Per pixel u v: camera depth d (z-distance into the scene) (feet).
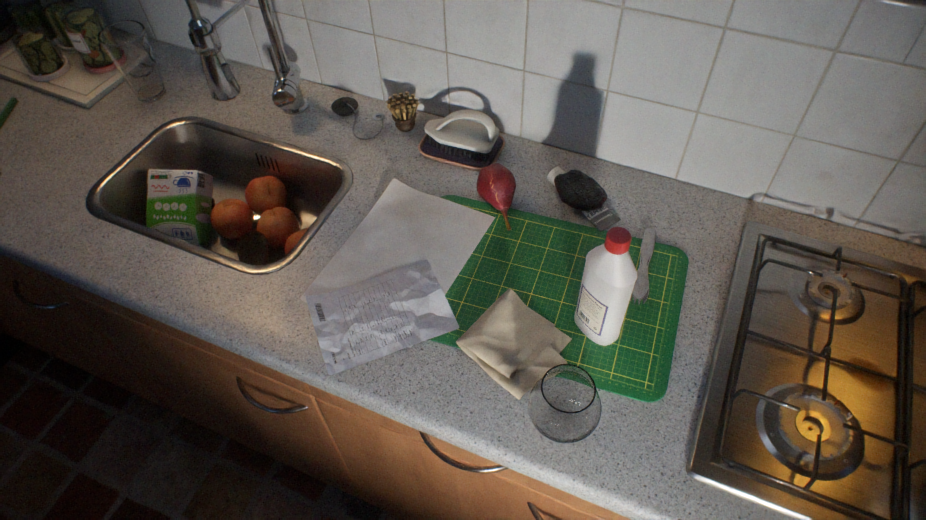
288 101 4.056
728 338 3.115
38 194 3.889
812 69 3.008
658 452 2.798
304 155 4.043
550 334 3.167
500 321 3.156
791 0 2.821
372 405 3.018
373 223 3.671
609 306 2.857
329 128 4.203
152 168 4.227
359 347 3.163
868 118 3.070
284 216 4.096
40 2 4.996
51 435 6.077
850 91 3.011
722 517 2.622
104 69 4.549
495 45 3.649
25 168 4.037
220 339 3.242
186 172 4.109
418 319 3.241
